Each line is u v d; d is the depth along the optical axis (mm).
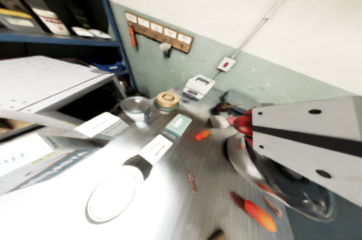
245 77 566
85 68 510
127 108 223
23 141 115
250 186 260
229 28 427
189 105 468
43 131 806
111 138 240
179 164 250
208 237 171
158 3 475
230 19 403
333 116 56
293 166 74
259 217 188
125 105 229
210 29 461
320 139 59
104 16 687
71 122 399
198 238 167
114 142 245
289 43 379
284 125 84
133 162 224
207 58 581
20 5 501
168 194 199
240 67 535
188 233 168
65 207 152
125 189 142
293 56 403
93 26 822
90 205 122
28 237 127
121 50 848
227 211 206
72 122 403
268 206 236
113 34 787
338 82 402
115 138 253
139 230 156
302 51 380
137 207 174
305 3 298
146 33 622
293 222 670
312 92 472
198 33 498
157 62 808
